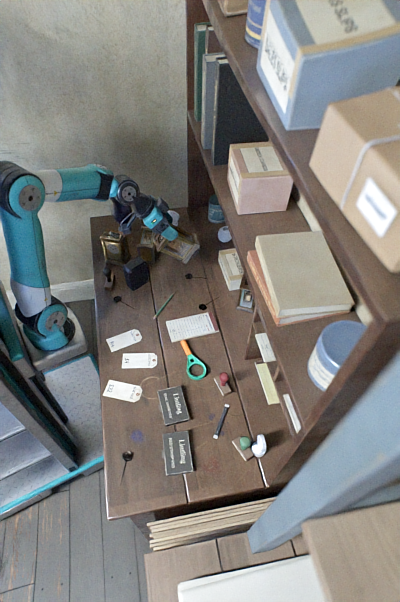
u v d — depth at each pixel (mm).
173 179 1781
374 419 256
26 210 806
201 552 810
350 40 533
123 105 1481
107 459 1018
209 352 1210
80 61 1354
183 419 1062
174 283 1375
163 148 1650
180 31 1342
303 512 432
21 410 1091
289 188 936
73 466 1567
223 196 1024
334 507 400
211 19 859
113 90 1434
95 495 1690
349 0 588
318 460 364
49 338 1069
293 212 988
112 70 1386
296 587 751
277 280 780
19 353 1013
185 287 1365
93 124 1517
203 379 1155
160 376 1159
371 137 429
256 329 1011
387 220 403
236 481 989
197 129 1218
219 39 815
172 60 1396
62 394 1805
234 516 1000
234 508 995
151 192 1815
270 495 1188
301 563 774
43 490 1571
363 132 435
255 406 1106
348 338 657
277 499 534
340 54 526
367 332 424
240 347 1221
